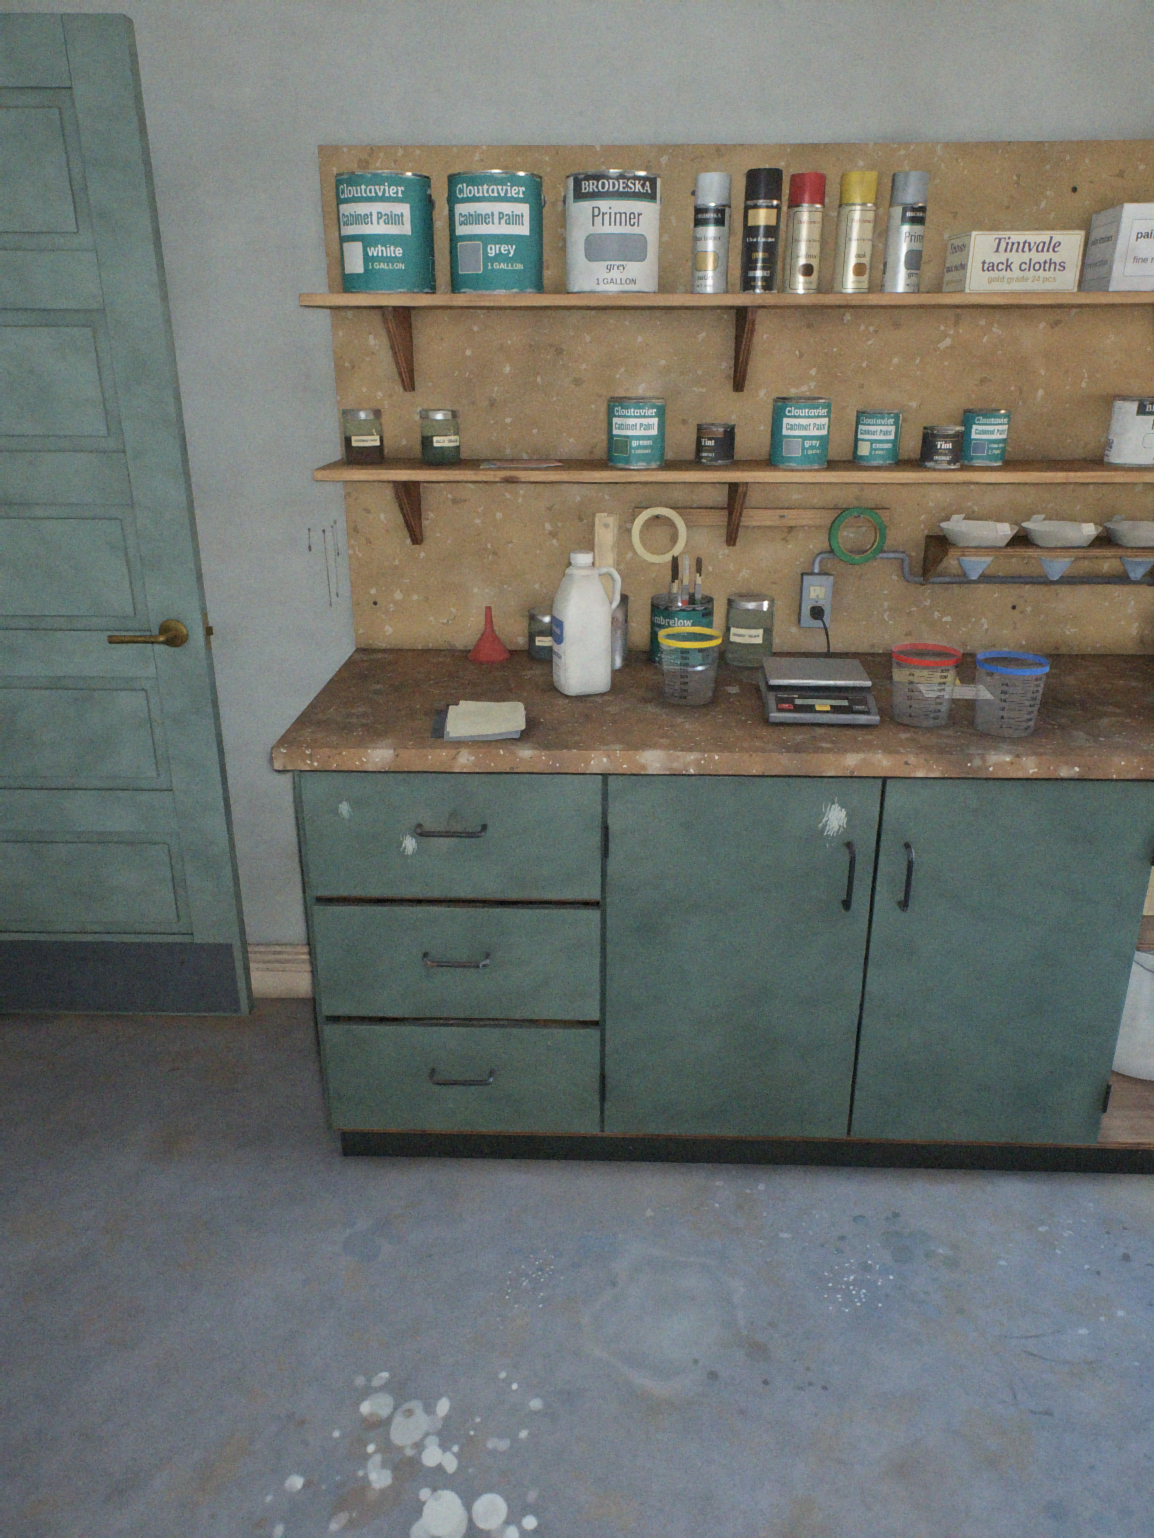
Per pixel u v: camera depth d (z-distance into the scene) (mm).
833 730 1907
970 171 2062
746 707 2027
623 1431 1668
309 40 2061
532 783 1857
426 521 2316
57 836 2519
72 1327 1845
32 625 2346
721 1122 2087
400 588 2368
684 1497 1574
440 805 1876
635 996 1996
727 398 2213
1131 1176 2178
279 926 2720
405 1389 1734
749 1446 1646
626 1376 1755
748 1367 1771
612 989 1992
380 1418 1688
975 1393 1730
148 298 2107
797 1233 2035
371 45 2061
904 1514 1554
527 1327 1842
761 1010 1999
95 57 1972
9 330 2137
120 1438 1660
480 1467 1615
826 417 2070
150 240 2072
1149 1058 2251
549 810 1873
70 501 2246
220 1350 1802
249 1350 1801
